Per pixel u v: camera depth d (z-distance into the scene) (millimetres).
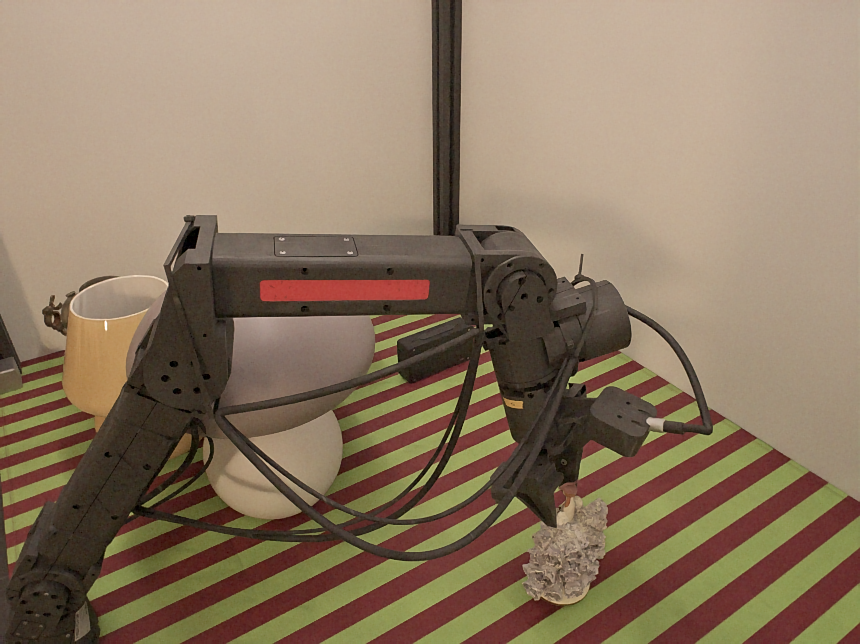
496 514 491
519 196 1142
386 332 1093
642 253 938
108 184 982
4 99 866
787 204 733
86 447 855
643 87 853
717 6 736
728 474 803
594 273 1036
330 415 736
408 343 949
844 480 771
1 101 866
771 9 686
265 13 995
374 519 481
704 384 910
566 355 533
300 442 685
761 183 752
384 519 483
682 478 798
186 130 1008
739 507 757
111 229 1013
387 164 1229
